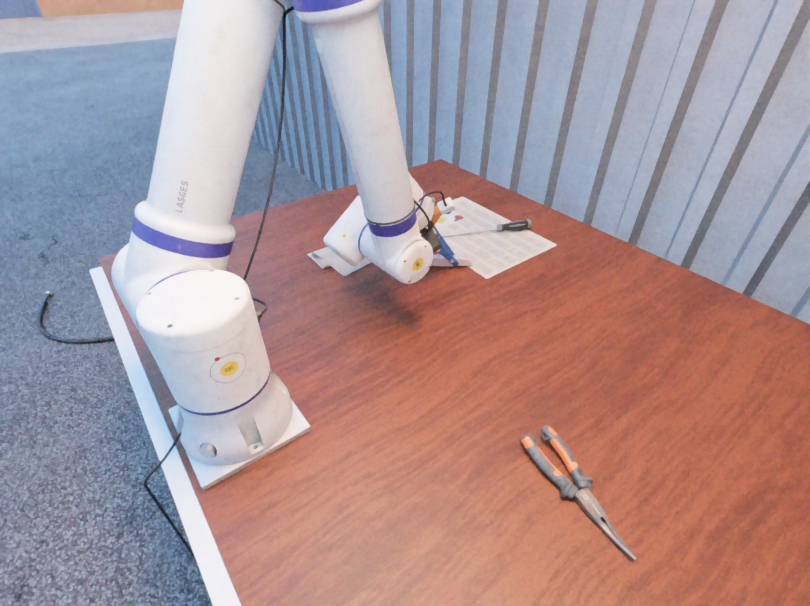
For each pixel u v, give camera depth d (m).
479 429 0.828
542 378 0.927
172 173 0.681
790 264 1.307
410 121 2.479
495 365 0.955
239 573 0.637
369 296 1.144
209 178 0.694
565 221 1.461
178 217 0.703
